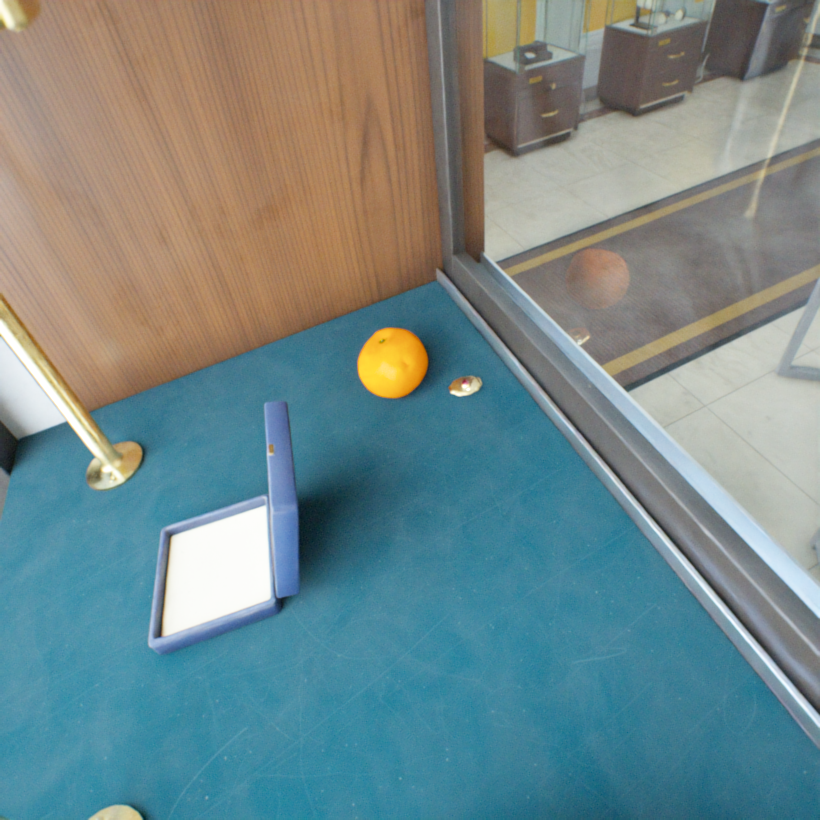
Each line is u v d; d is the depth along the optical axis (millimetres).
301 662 336
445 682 318
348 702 316
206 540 396
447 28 439
